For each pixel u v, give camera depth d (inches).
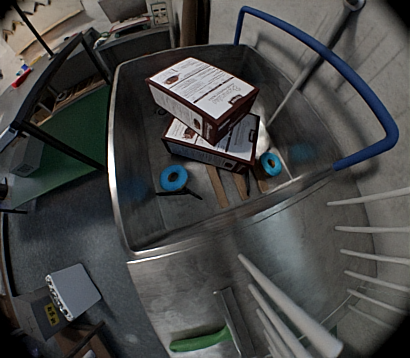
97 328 20.40
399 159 3.80
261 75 15.49
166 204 15.99
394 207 4.36
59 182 32.21
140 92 18.19
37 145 33.83
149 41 53.26
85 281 27.29
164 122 19.99
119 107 11.17
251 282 5.90
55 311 15.66
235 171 16.22
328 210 7.15
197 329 4.85
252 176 17.26
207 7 18.14
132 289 30.52
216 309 5.36
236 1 11.31
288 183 16.97
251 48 14.36
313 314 4.64
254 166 17.08
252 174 17.35
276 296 2.46
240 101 10.82
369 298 2.84
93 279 30.22
